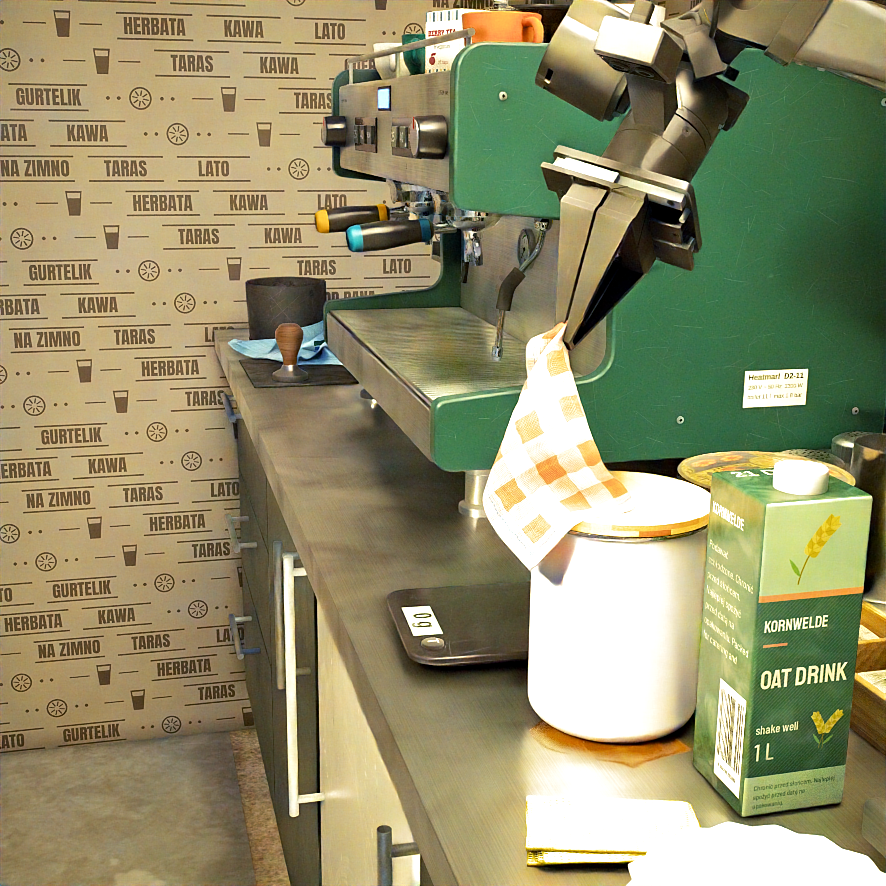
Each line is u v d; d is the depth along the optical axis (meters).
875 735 0.855
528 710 0.908
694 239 0.836
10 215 2.379
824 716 0.765
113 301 2.466
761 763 0.761
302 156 2.487
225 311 2.525
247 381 2.034
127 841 2.328
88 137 2.379
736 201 1.281
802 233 1.308
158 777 2.555
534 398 0.827
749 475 0.772
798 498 0.725
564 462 0.824
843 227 1.318
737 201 1.281
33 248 2.404
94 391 2.500
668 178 0.805
